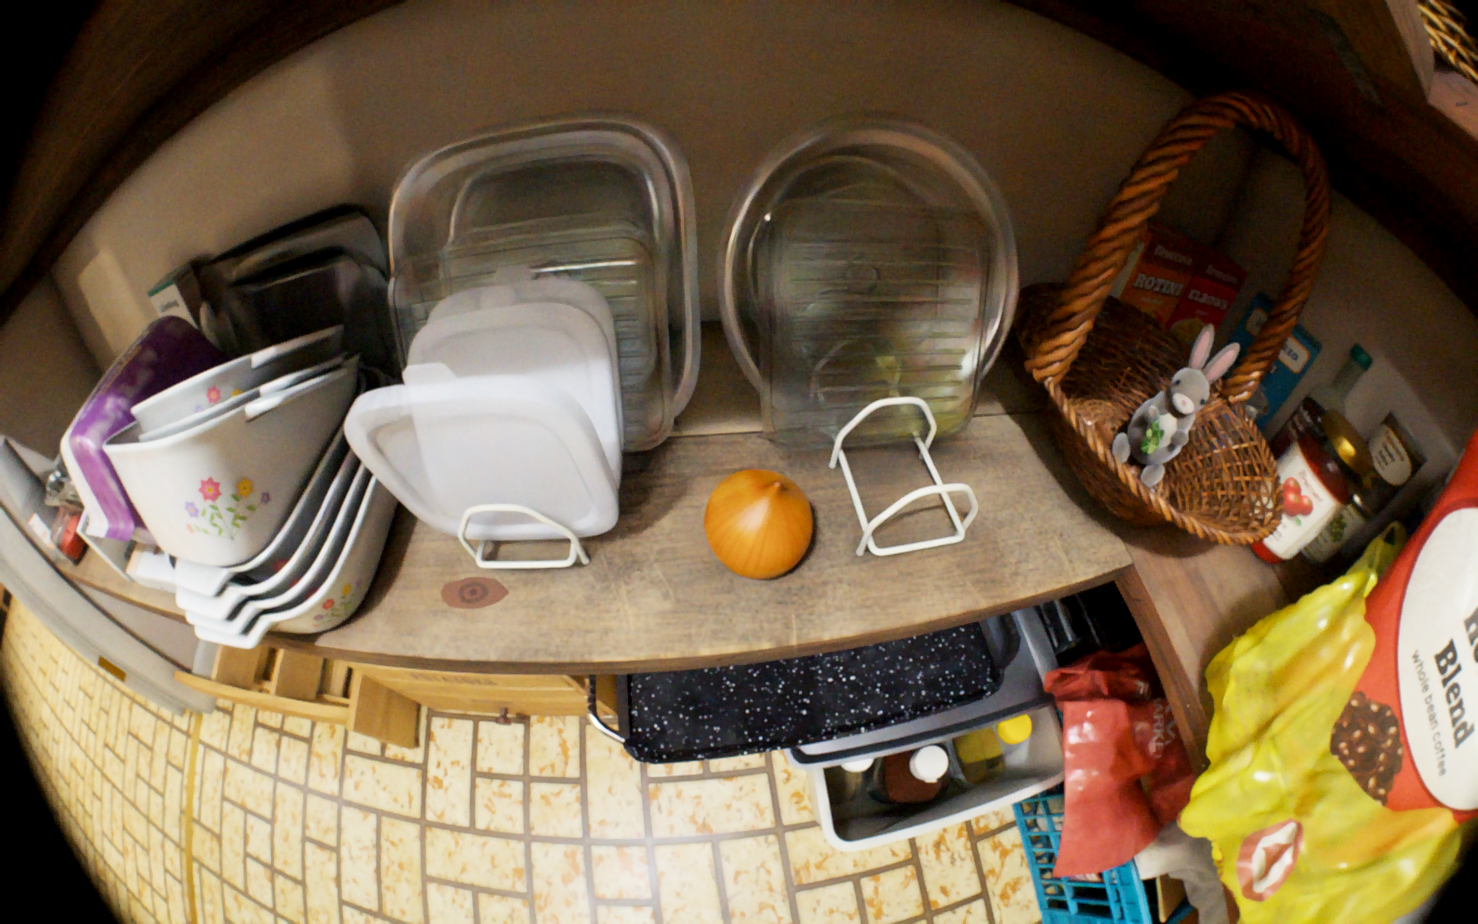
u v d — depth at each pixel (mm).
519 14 257
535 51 285
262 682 514
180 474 127
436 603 274
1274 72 171
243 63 149
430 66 264
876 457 398
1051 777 444
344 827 420
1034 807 567
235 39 127
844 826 521
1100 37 287
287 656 495
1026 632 584
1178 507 348
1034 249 507
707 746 444
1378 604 134
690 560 321
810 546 335
